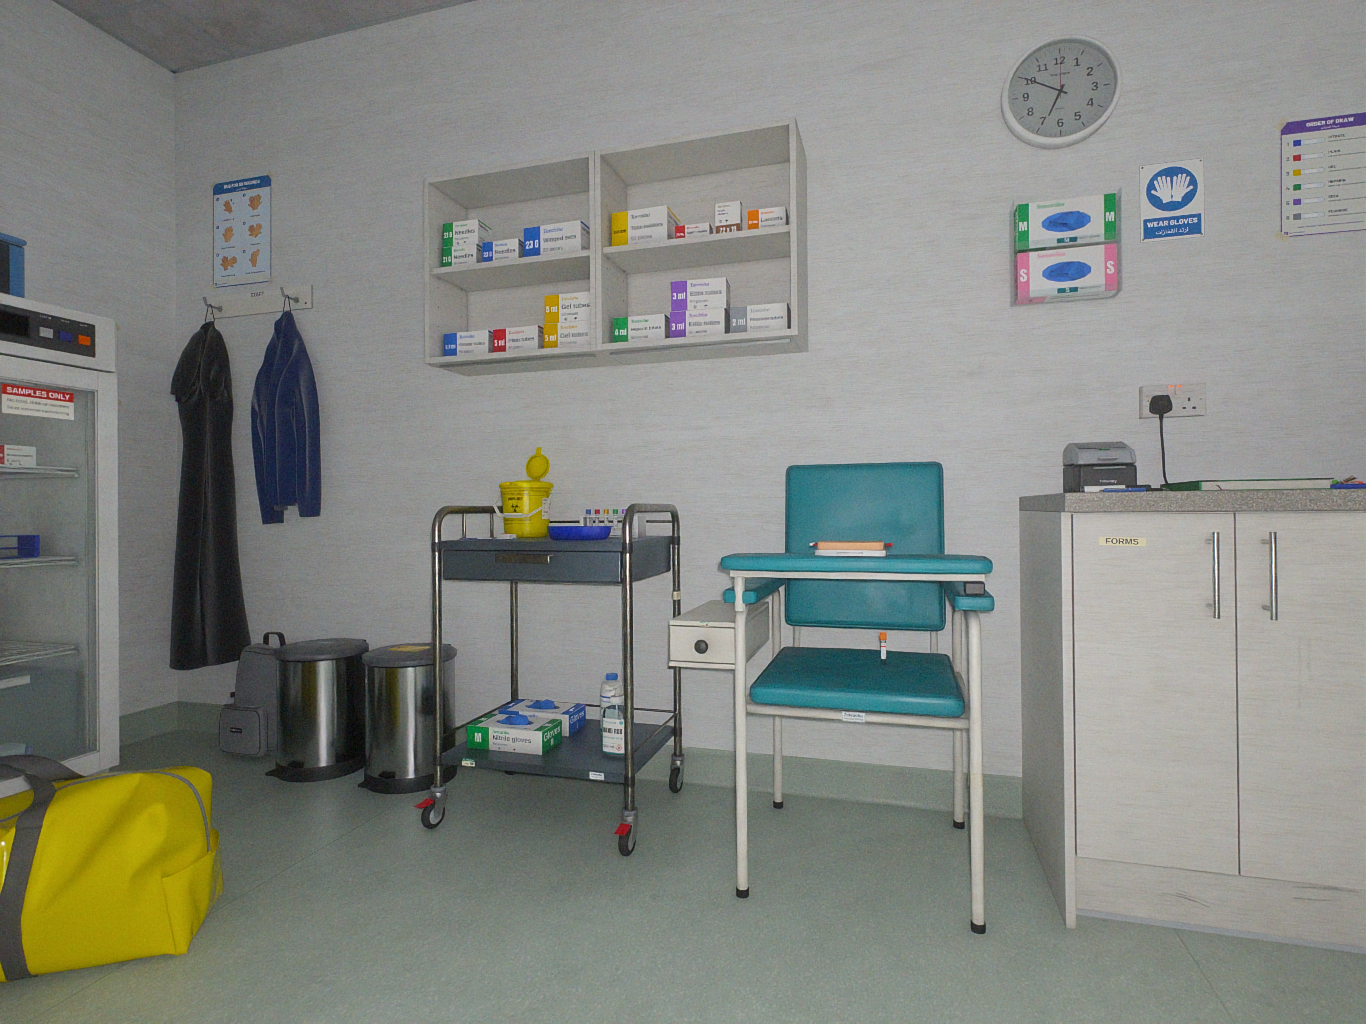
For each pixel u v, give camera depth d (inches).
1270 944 57.22
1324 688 54.60
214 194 115.12
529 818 81.85
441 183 92.20
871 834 77.08
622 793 88.82
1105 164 78.60
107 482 83.35
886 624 79.03
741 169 89.03
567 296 88.86
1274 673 55.52
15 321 74.81
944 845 74.43
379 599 105.85
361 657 98.64
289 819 82.16
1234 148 75.14
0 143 94.72
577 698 96.62
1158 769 57.76
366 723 91.52
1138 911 60.38
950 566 57.41
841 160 86.77
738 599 64.90
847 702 61.81
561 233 88.91
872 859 71.61
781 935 59.01
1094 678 59.09
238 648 109.67
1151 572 57.93
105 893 54.06
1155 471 77.15
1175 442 76.62
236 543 111.35
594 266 85.31
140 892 55.63
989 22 82.03
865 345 85.90
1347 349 72.32
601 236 85.26
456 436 102.15
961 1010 50.04
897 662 71.33
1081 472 68.92
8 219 95.48
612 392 95.28
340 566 107.89
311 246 109.60
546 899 64.79
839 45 86.87
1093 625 59.12
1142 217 77.47
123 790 58.11
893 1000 51.12
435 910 63.17
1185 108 76.43
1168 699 57.57
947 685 63.20
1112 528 58.74
